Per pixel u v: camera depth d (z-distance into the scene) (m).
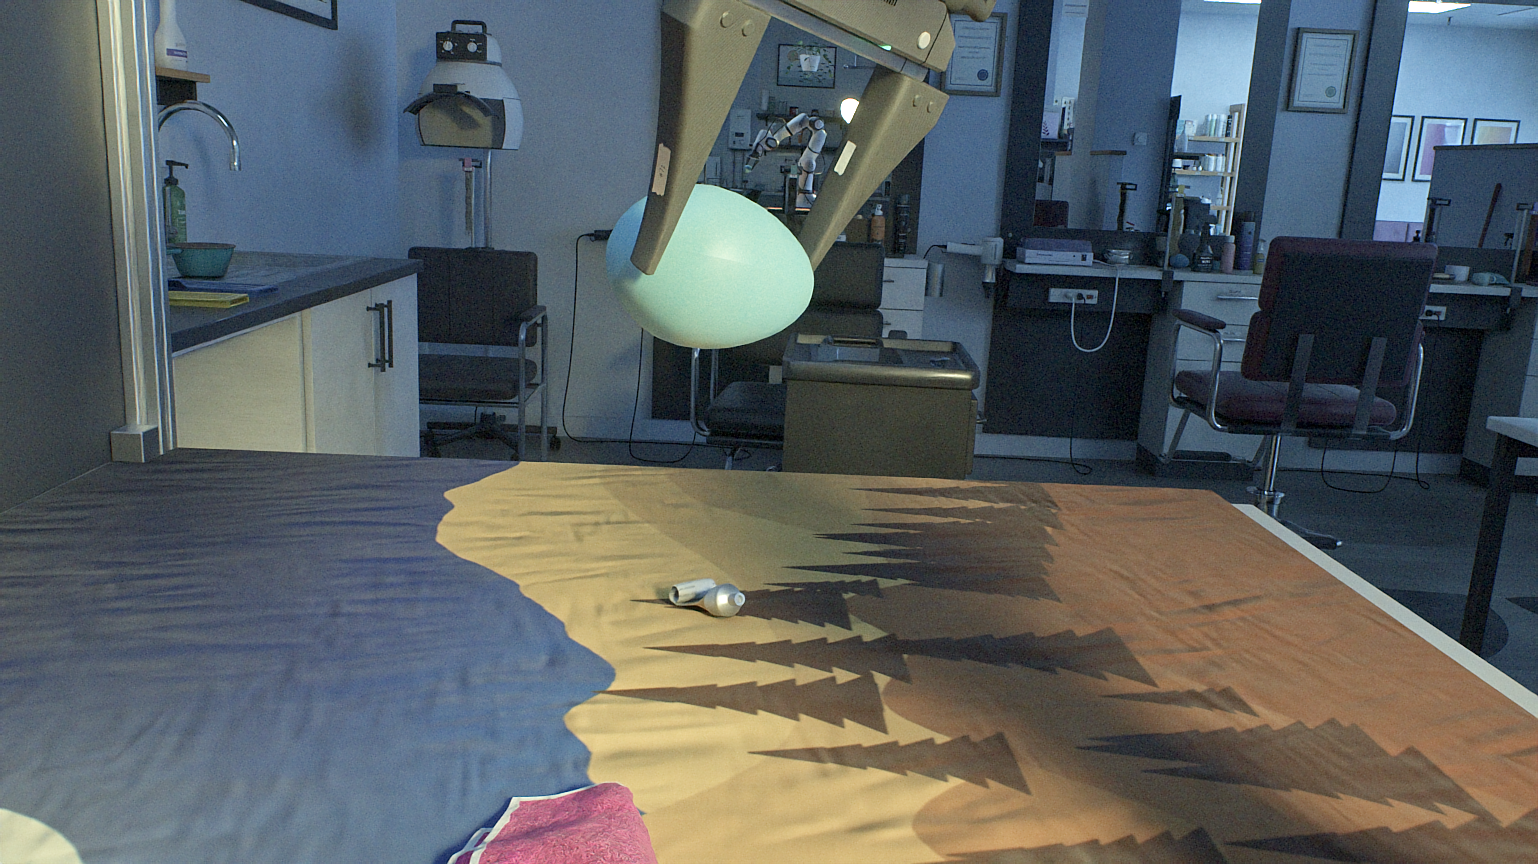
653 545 1.152
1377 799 0.736
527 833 0.614
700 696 0.832
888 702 0.837
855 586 1.066
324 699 0.799
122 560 1.041
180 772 0.699
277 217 3.688
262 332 2.295
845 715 0.814
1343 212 5.024
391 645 0.891
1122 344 5.114
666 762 0.738
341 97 4.215
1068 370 5.135
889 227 4.991
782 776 0.728
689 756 0.747
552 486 1.339
